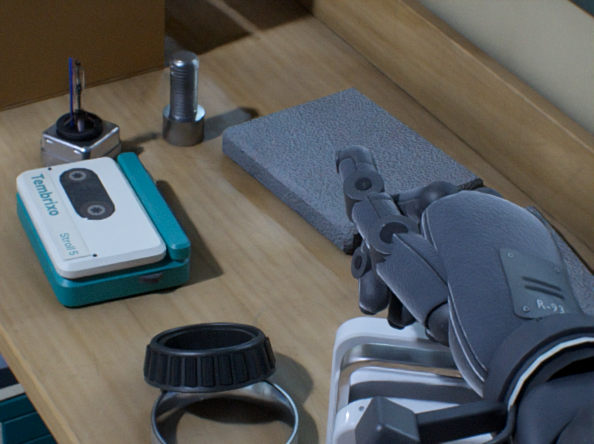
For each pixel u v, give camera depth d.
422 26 1.178
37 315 0.974
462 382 0.785
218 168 1.121
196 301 0.995
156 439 0.868
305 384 0.936
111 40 1.191
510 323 0.639
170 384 0.882
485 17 1.135
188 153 1.135
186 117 1.134
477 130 1.148
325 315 0.991
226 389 0.879
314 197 1.059
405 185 1.077
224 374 0.878
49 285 1.000
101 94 1.196
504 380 0.610
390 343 0.778
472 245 0.665
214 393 0.919
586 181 1.049
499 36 1.126
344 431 0.767
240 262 1.032
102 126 1.101
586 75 1.050
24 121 1.159
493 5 1.123
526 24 1.094
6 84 1.158
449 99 1.171
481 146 1.149
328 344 0.968
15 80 1.161
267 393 0.911
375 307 0.735
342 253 1.046
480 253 0.662
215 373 0.878
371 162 0.724
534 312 0.644
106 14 1.176
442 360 0.753
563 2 1.052
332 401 0.812
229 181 1.109
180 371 0.881
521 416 0.592
